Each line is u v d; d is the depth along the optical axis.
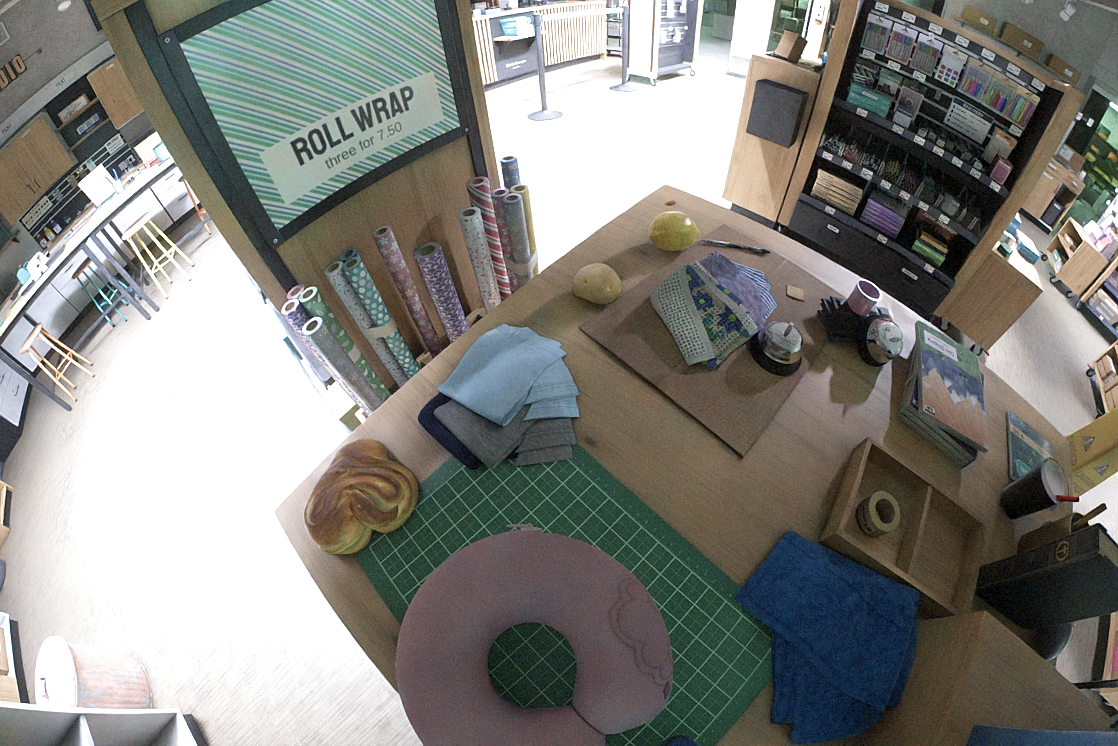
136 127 2.111
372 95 0.528
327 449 1.334
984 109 0.796
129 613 0.921
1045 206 2.127
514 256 0.774
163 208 2.645
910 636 0.280
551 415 0.478
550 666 0.343
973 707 0.165
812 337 0.544
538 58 2.525
